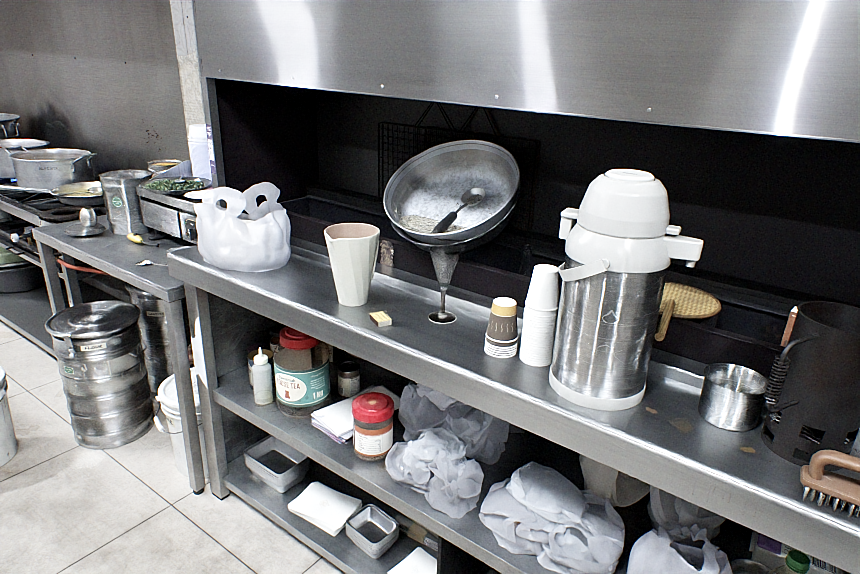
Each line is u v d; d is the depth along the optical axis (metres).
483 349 1.332
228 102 1.849
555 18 1.088
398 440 1.798
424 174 1.732
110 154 3.166
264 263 1.714
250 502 2.082
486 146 1.665
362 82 1.403
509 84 1.178
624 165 1.527
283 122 2.034
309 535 1.921
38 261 2.719
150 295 2.513
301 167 2.148
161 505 2.160
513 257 1.715
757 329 1.372
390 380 2.118
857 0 0.833
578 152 1.590
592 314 1.066
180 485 2.258
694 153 1.419
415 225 1.591
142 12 2.627
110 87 2.972
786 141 1.303
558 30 1.091
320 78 1.480
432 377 1.299
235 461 2.243
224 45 1.664
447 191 1.723
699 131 1.399
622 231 1.007
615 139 1.522
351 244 1.430
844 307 1.001
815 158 1.280
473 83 1.226
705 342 1.239
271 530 2.066
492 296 1.536
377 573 1.794
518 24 1.132
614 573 1.373
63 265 2.571
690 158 1.428
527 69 1.146
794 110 0.910
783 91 0.912
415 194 1.723
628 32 1.022
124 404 2.414
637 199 0.995
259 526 2.081
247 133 1.931
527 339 1.262
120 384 2.377
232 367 2.134
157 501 2.178
